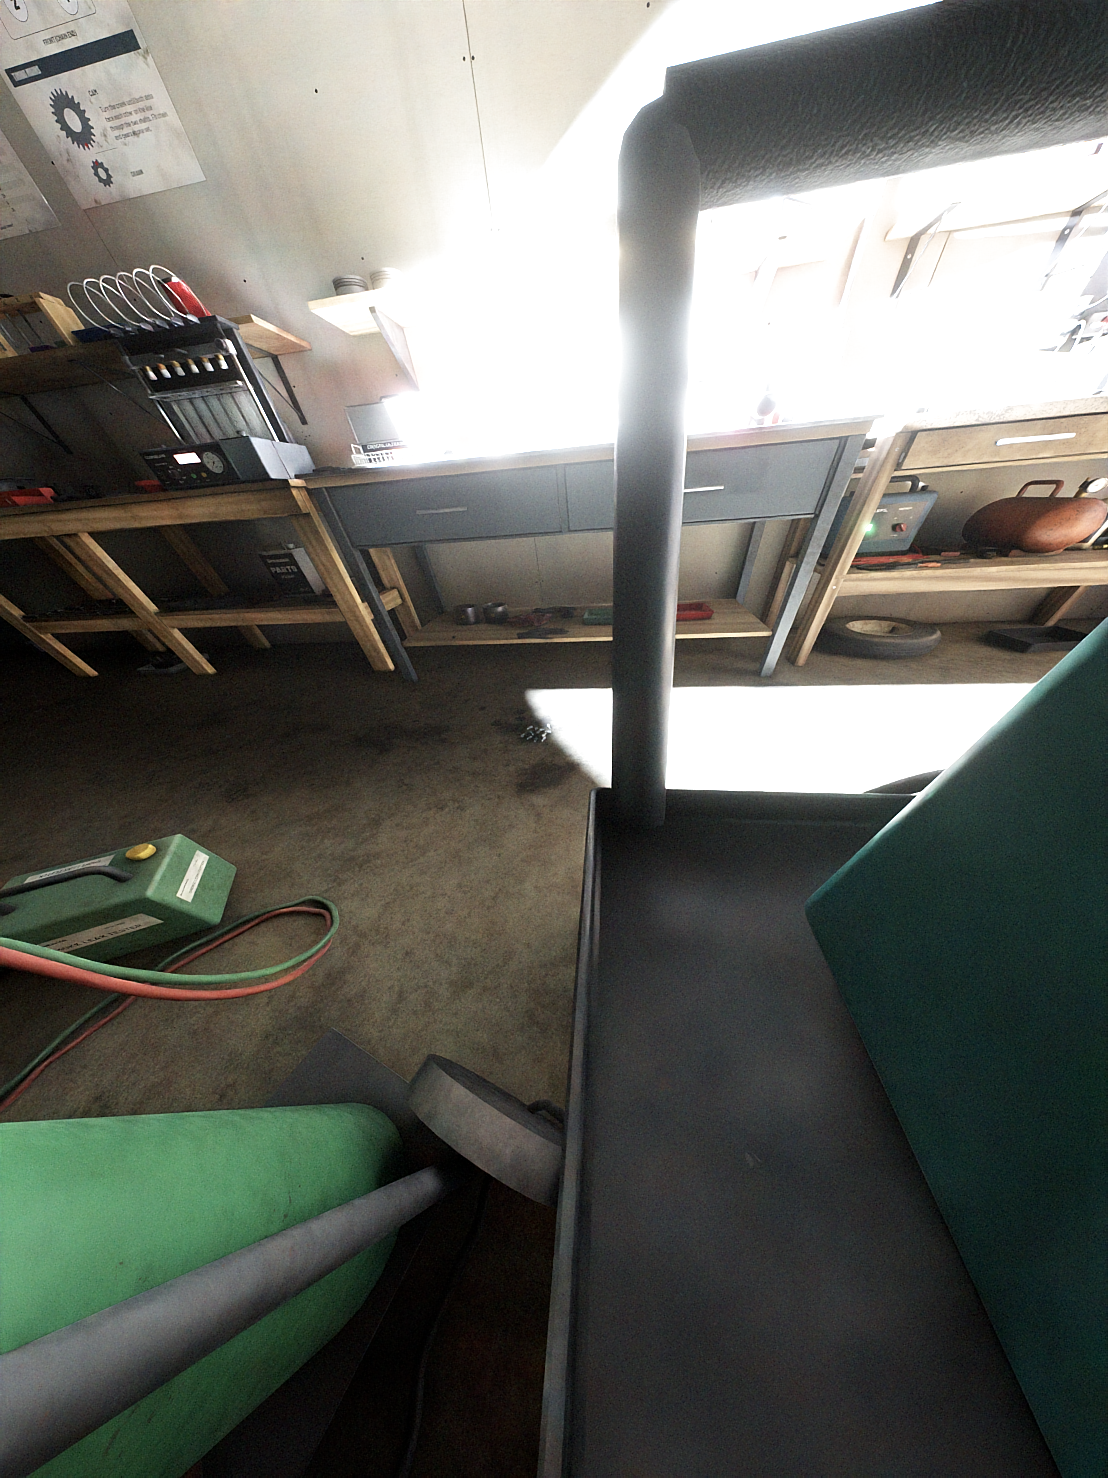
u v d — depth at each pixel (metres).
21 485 1.549
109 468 1.665
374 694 1.578
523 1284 0.366
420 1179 0.304
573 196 1.033
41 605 2.269
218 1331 0.140
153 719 1.527
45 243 1.196
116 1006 0.609
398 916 0.707
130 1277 0.171
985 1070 0.058
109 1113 0.497
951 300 1.097
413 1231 0.377
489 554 1.772
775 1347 0.063
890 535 1.386
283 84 0.956
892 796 0.143
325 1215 0.210
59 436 1.593
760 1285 0.068
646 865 0.146
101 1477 0.154
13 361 1.223
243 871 0.826
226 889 0.762
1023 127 0.090
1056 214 0.979
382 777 1.081
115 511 1.327
